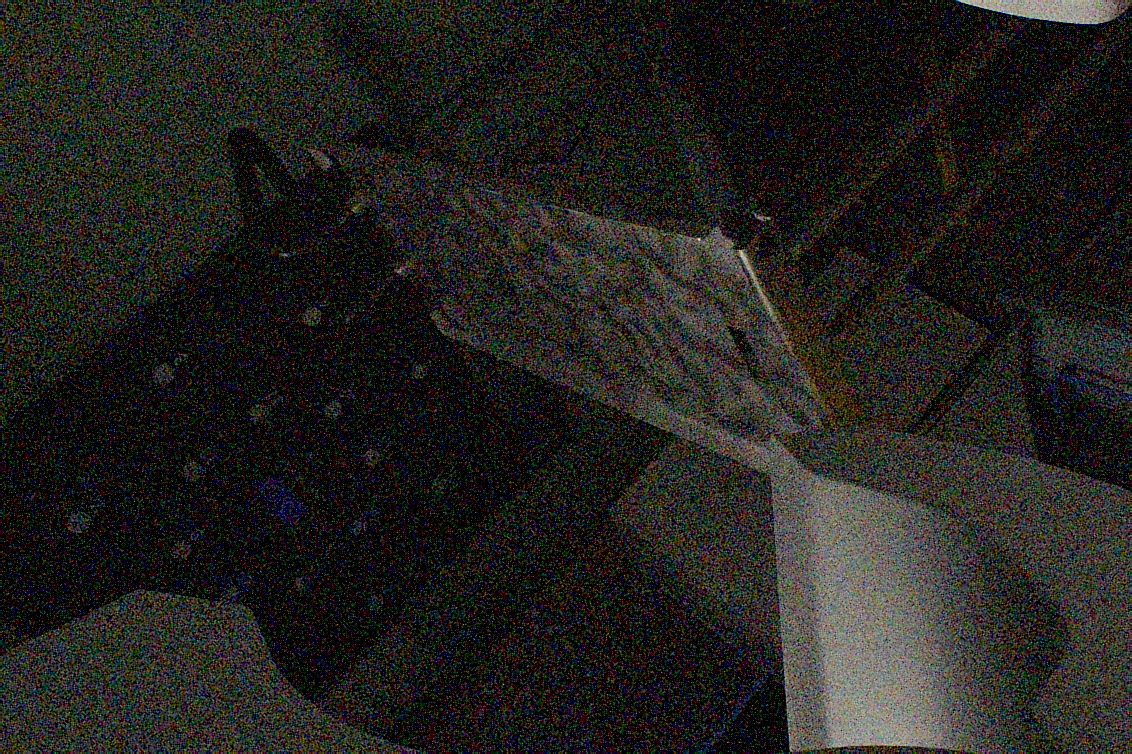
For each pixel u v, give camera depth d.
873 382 2.388
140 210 1.874
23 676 0.112
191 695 0.095
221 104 1.899
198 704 0.093
